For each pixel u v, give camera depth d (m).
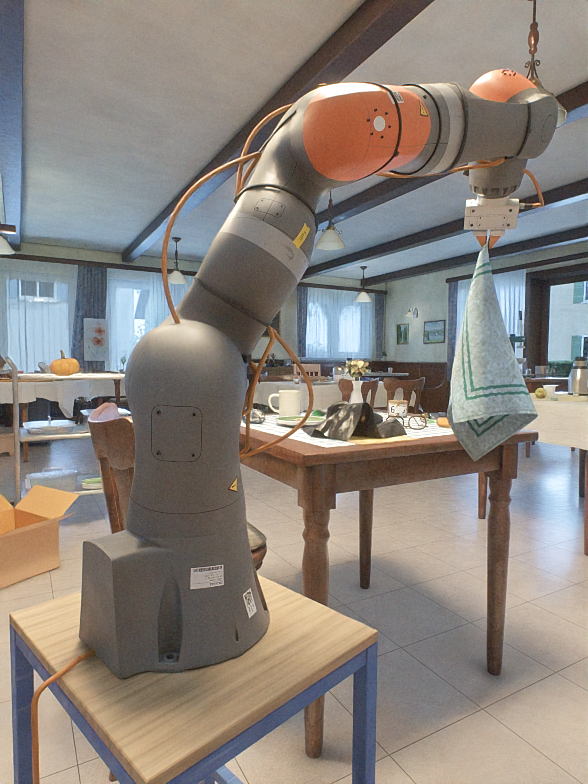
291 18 2.509
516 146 0.839
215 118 3.546
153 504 0.635
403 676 1.486
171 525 0.636
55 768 1.141
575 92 3.098
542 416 2.545
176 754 0.485
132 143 3.963
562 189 4.831
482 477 2.974
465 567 2.285
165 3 2.410
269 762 1.163
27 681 0.753
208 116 3.518
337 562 2.331
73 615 0.748
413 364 9.862
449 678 1.479
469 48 2.736
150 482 0.629
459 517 3.027
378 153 0.668
